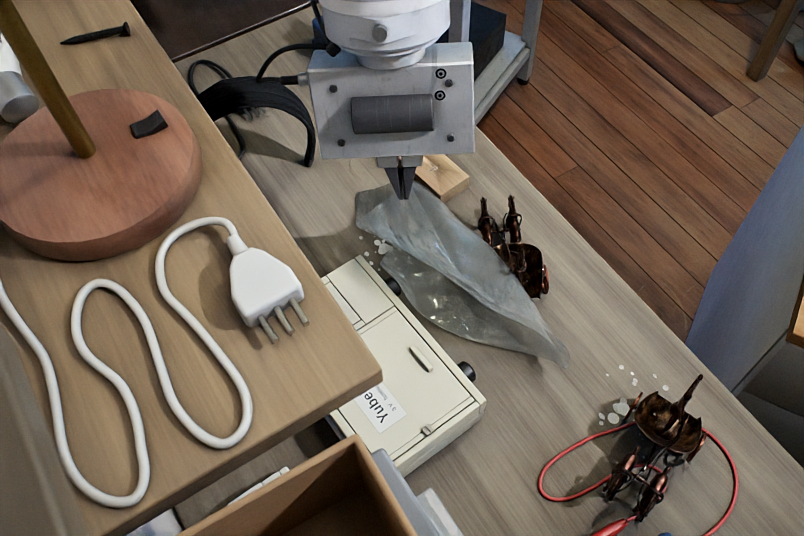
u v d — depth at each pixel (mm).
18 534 133
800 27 2138
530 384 713
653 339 737
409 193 638
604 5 2205
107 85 511
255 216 447
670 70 2049
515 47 1894
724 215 1775
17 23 358
